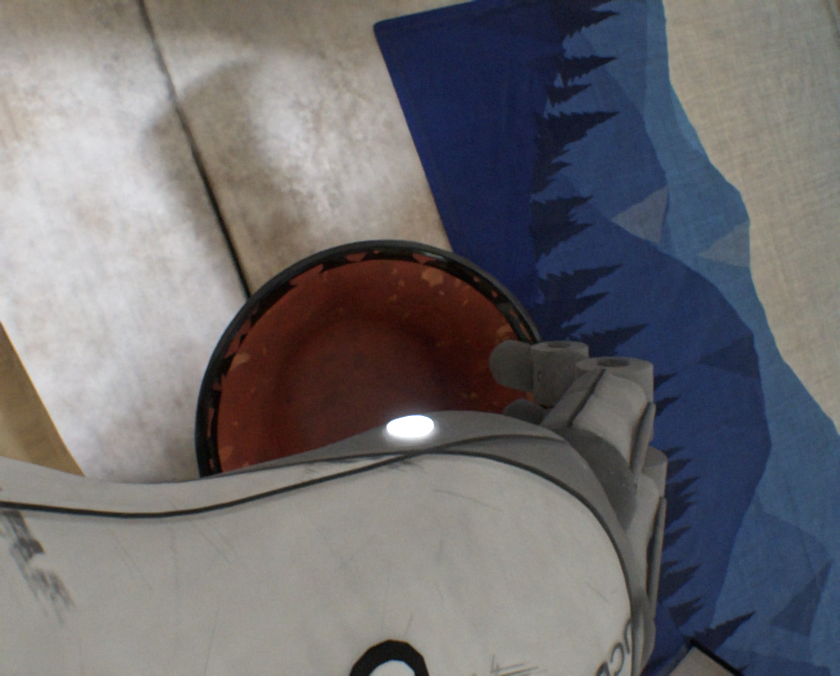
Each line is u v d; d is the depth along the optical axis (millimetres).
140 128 238
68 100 231
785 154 332
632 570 69
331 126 260
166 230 240
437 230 273
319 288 193
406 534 51
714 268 315
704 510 310
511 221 282
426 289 208
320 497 51
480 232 277
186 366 241
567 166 291
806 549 329
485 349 218
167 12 242
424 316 226
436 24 274
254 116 251
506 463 62
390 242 189
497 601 53
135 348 236
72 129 231
